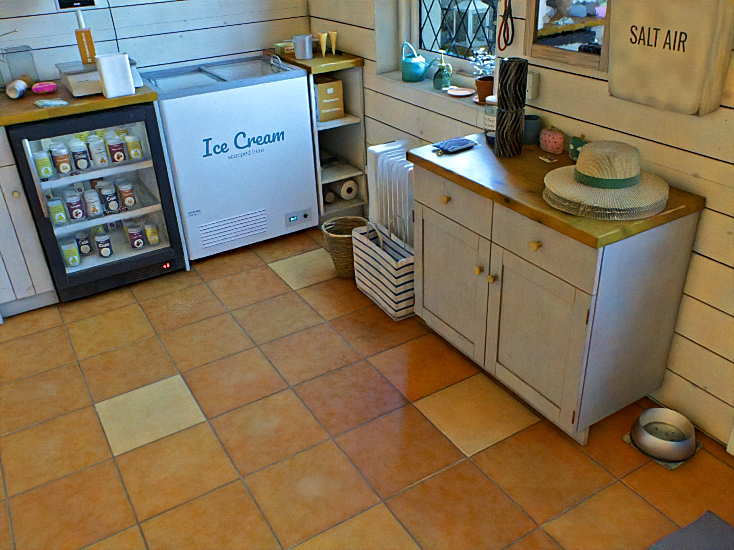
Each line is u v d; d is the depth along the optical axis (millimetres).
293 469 2161
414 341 2768
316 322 2928
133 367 2690
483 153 2393
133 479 2151
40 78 3230
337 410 2406
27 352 2815
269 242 3659
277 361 2685
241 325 2931
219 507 2035
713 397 2152
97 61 2796
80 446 2297
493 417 2339
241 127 3245
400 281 2810
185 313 3040
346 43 3528
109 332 2926
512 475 2099
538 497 2017
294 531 1944
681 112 1864
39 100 2811
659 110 2023
